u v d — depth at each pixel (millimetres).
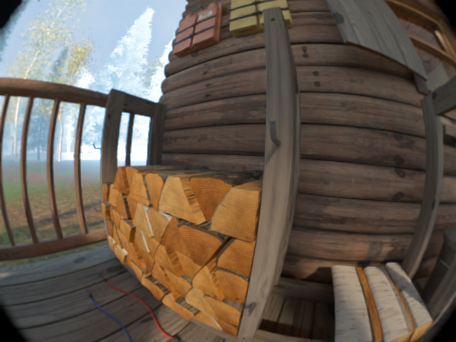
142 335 239
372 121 435
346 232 511
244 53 693
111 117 568
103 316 242
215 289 260
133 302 374
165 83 975
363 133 459
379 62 359
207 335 302
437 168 180
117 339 178
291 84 193
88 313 214
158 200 326
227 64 737
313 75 539
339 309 230
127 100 629
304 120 590
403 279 197
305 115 579
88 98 479
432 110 173
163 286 362
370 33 243
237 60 707
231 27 632
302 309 399
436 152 184
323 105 534
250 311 199
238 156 742
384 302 165
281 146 205
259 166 670
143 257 428
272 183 212
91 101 503
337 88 503
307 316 356
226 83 742
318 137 548
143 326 278
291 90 194
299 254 594
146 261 419
